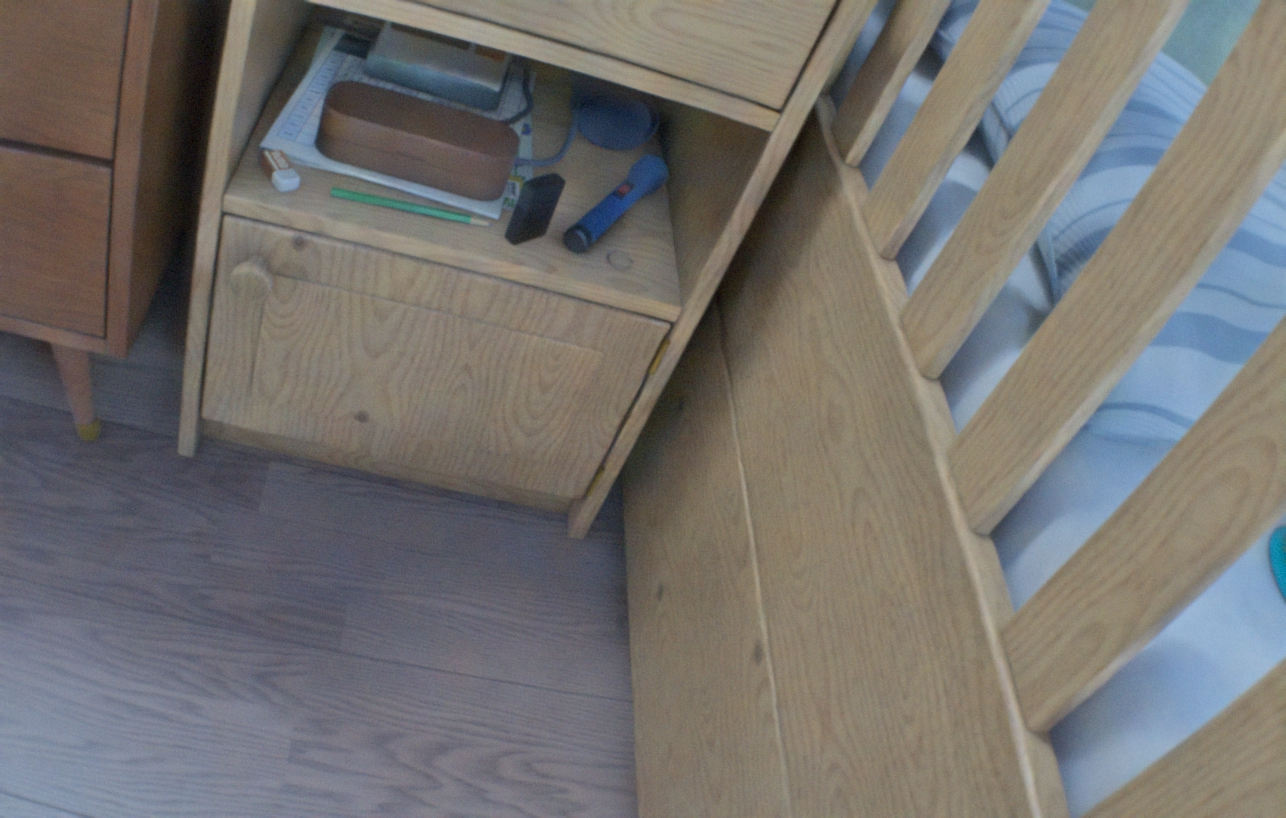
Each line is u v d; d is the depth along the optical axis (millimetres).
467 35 663
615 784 868
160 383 982
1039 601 435
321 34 944
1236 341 497
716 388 868
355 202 787
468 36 664
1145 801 329
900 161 646
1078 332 447
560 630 959
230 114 690
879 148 737
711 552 800
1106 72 452
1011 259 517
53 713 722
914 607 521
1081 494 477
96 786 699
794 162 806
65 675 748
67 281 723
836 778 551
